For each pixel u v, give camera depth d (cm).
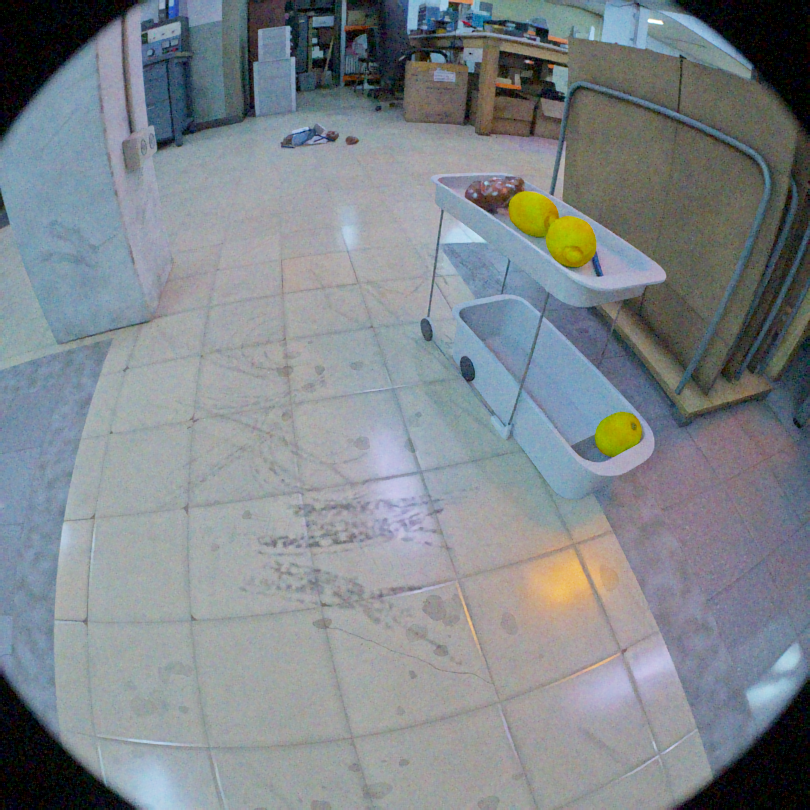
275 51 291.0
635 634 53.0
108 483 66.4
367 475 72.2
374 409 82.3
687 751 37.4
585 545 64.1
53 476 65.5
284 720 44.0
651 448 64.0
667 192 74.8
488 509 68.7
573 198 113.5
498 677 49.9
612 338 102.6
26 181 58.4
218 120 309.1
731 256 63.4
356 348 94.1
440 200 74.3
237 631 52.3
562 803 35.3
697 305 78.3
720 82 44.6
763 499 69.1
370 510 67.7
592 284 49.6
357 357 92.1
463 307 87.2
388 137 244.5
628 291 56.3
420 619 55.8
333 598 57.3
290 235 133.0
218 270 117.3
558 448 66.6
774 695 39.7
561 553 63.3
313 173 183.0
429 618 56.0
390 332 98.4
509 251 61.4
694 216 69.6
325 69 521.0
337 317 101.7
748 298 62.3
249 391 84.1
